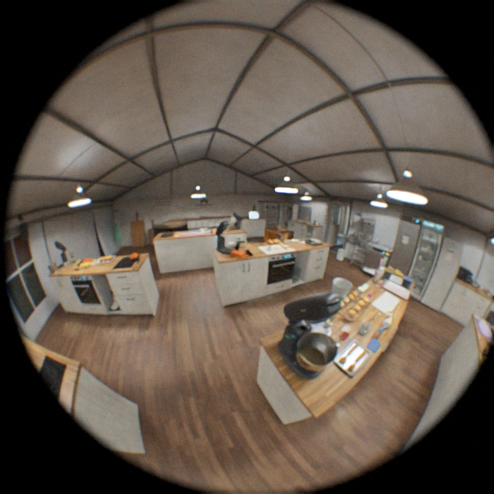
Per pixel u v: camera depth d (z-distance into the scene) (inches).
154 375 35.28
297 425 21.79
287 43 15.96
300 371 22.17
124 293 59.34
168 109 52.68
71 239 64.25
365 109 38.71
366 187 121.46
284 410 22.95
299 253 122.65
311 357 24.11
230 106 75.70
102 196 115.88
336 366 22.61
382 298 44.38
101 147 42.22
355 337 29.89
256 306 94.79
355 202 166.56
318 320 20.41
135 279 61.52
